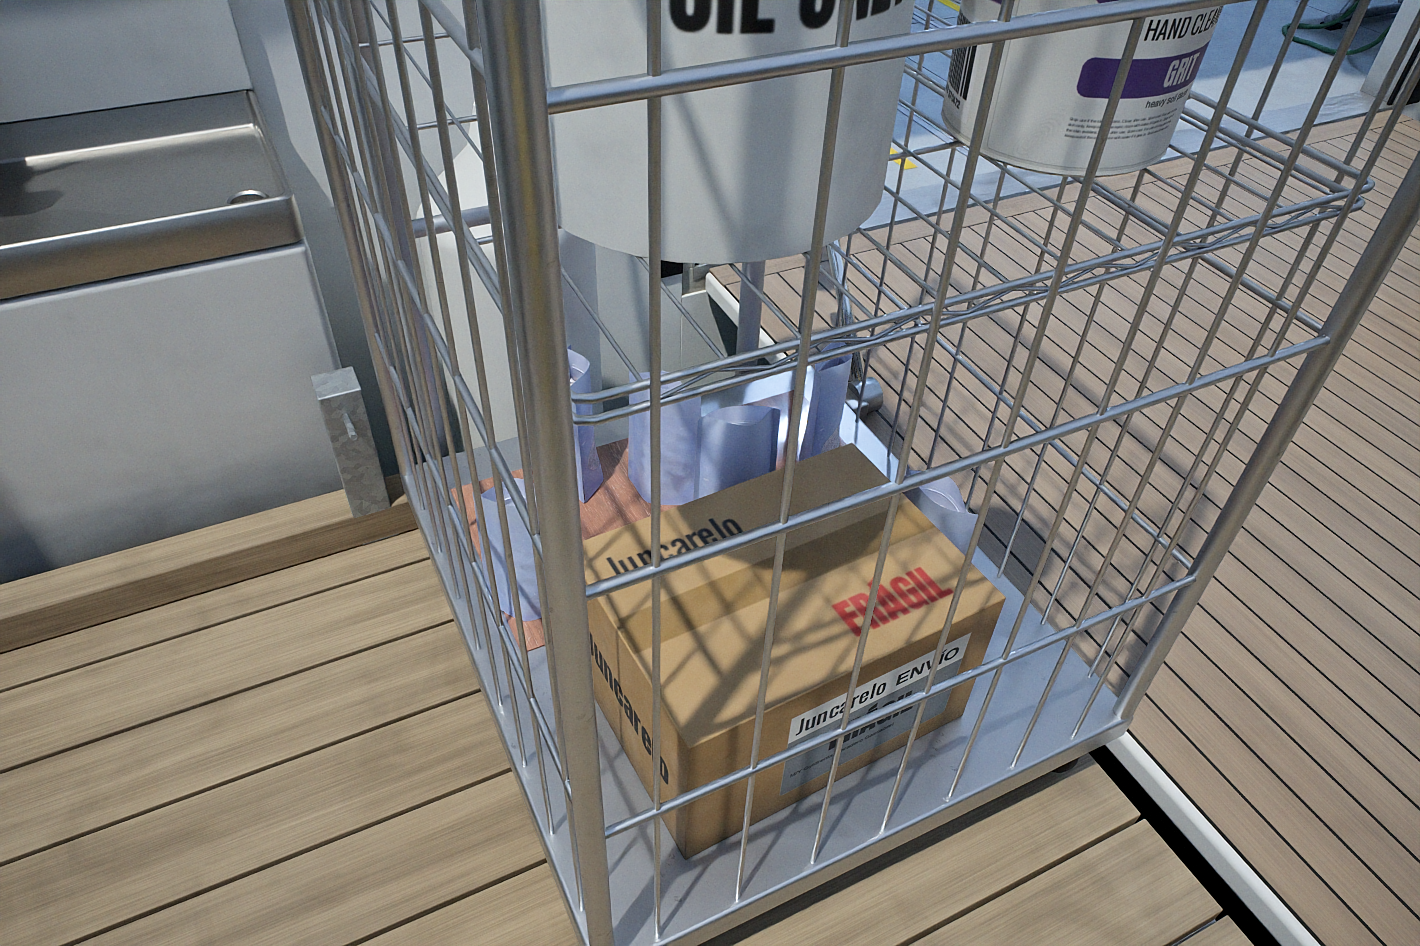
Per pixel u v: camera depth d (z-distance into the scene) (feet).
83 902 3.791
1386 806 4.271
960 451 5.885
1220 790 4.300
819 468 3.854
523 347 1.495
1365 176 2.252
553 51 1.858
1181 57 2.219
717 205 1.945
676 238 1.998
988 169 8.641
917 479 2.211
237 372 4.741
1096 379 6.453
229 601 4.879
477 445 6.007
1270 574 5.242
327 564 5.076
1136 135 2.321
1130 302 7.145
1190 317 7.027
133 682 4.519
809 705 3.159
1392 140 9.373
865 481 3.808
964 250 2.121
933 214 8.047
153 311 4.379
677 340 7.641
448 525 4.557
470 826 4.066
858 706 3.351
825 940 3.779
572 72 1.854
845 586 3.416
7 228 4.420
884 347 6.636
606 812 3.549
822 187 1.569
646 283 7.161
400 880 3.893
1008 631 4.212
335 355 4.935
